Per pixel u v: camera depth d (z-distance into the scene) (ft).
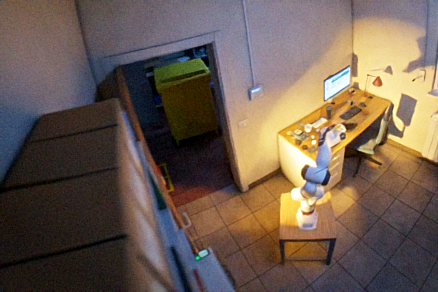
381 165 6.964
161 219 2.365
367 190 6.243
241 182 7.349
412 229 4.130
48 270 0.449
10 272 0.394
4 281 0.357
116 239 0.685
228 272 2.835
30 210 0.708
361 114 7.895
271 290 3.501
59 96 2.526
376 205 5.479
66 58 3.293
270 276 3.915
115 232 0.700
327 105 9.084
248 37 7.068
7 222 0.598
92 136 1.478
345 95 9.514
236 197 7.191
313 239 3.807
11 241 0.515
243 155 7.308
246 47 7.099
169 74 10.525
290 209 4.866
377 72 8.762
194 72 10.635
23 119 1.462
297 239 3.890
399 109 7.805
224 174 8.522
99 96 4.989
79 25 4.773
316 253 4.390
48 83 2.293
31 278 0.400
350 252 4.134
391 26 7.955
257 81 7.375
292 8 7.902
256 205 6.701
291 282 3.647
